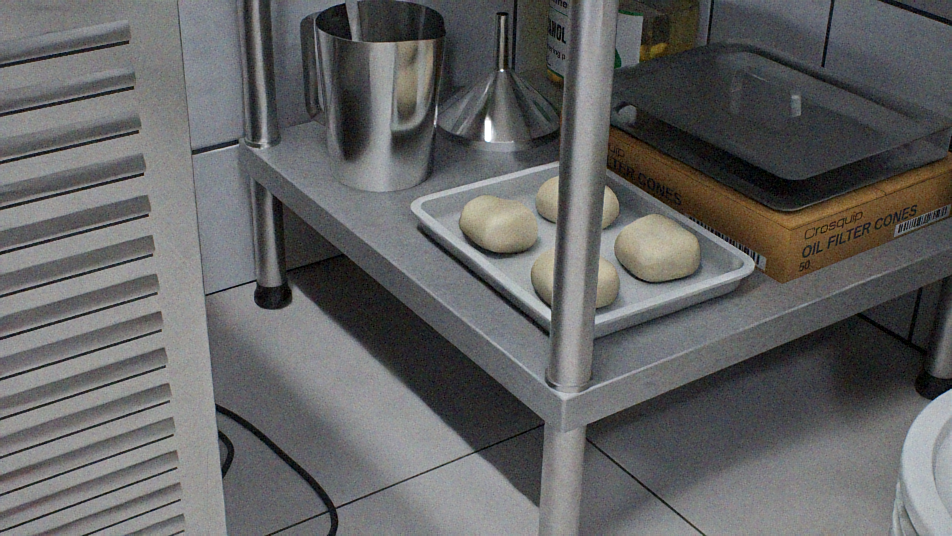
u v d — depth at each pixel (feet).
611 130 4.906
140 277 2.766
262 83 5.088
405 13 4.973
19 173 2.518
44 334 2.694
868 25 5.170
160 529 3.073
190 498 3.095
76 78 2.500
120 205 2.663
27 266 2.609
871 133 4.629
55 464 2.833
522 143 5.223
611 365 3.932
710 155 4.715
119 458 2.931
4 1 2.366
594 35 3.286
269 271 5.492
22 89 2.449
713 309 4.221
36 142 2.502
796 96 4.716
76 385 2.778
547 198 4.648
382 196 4.864
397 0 4.962
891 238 4.639
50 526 2.903
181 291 2.838
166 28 2.563
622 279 4.355
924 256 4.552
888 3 5.071
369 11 4.979
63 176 2.567
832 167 4.350
